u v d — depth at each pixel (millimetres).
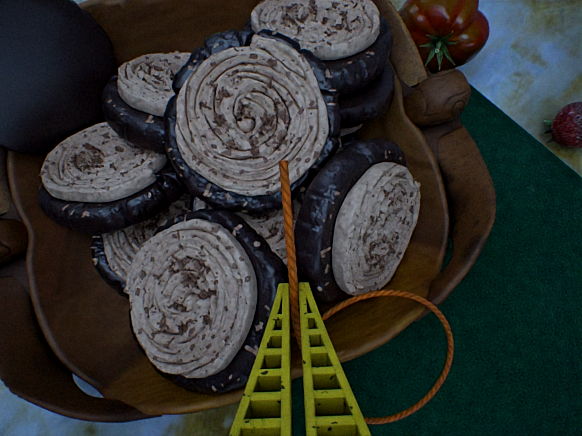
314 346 148
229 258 236
